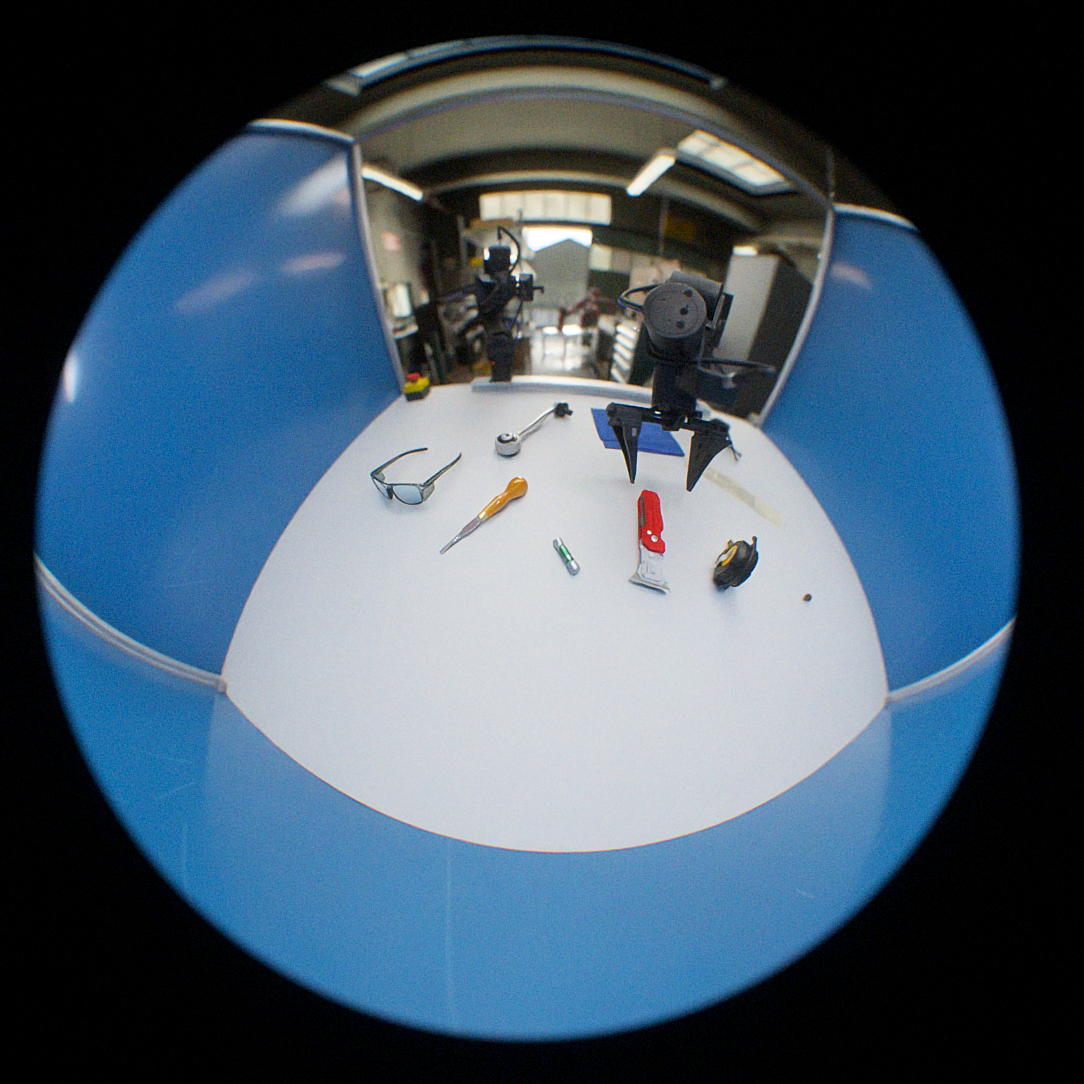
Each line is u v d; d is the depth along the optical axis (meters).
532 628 0.255
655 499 0.341
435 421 0.544
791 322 0.631
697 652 0.225
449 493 0.382
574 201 1.682
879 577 0.171
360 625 0.251
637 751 0.171
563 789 0.155
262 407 0.243
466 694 0.213
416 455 0.455
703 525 0.335
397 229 1.472
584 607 0.267
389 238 1.474
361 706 0.194
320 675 0.208
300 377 0.307
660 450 0.450
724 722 0.172
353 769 0.149
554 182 1.334
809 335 0.257
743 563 0.224
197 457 0.137
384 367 0.571
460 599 0.275
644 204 1.420
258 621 0.236
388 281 1.942
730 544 0.301
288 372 0.273
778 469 0.456
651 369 1.627
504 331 0.510
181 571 0.122
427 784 0.154
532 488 0.384
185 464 0.117
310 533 0.341
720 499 0.372
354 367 0.453
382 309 0.448
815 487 0.389
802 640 0.204
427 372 3.366
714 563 0.294
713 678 0.204
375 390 0.563
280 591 0.271
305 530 0.346
